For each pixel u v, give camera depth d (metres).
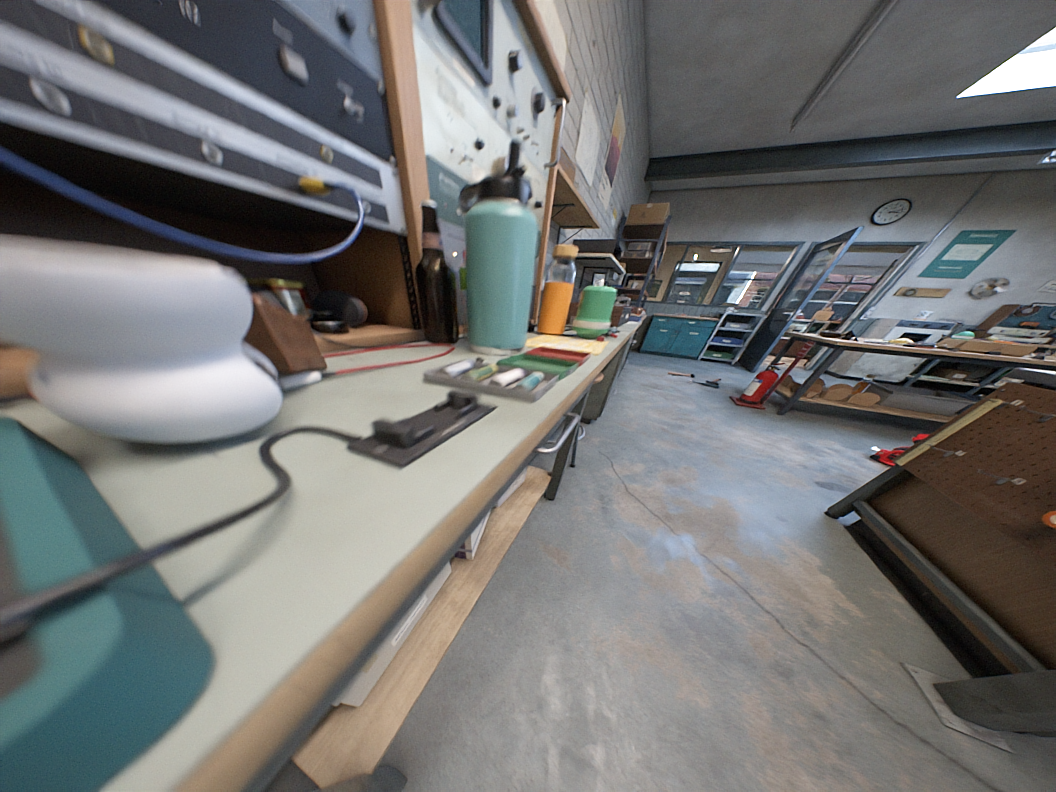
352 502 0.108
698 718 0.521
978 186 2.751
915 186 2.892
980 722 0.529
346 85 0.269
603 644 0.624
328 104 0.263
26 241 0.276
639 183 2.916
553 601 0.705
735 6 1.406
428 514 0.105
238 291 0.110
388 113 0.311
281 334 0.185
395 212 0.360
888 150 2.348
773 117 2.169
